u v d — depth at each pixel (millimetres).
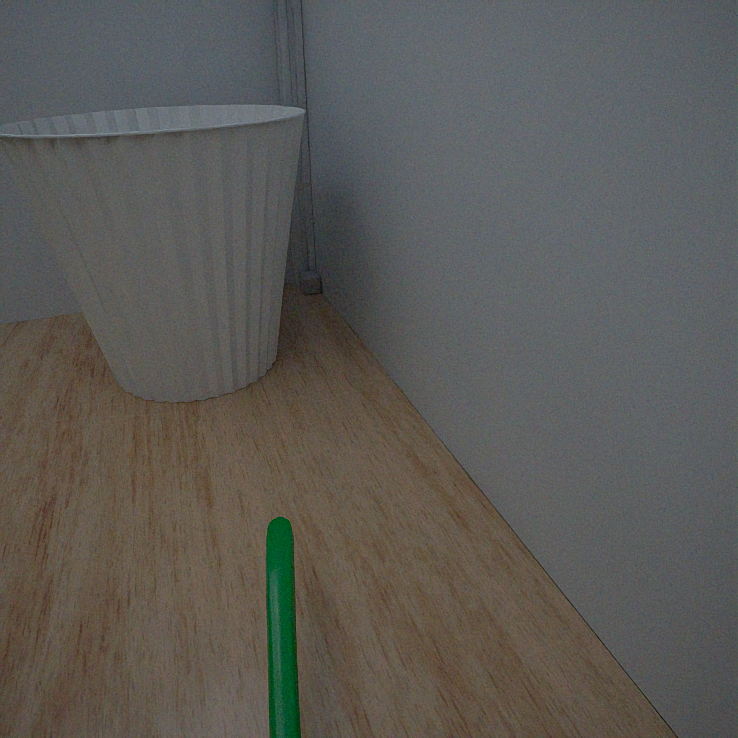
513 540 401
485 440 426
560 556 355
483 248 379
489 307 386
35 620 346
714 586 242
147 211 443
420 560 387
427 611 350
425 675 313
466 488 451
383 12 460
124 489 455
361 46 519
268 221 518
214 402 570
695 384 235
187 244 472
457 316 434
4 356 668
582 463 318
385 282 571
